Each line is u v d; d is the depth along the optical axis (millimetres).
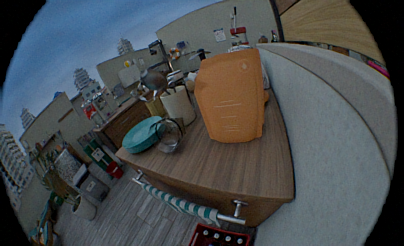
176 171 268
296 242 71
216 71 192
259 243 284
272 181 173
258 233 393
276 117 294
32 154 738
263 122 287
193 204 274
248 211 287
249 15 2605
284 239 111
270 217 276
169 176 262
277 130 257
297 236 77
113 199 1146
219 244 511
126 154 402
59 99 1511
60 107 1572
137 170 462
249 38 3273
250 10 2437
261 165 206
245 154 241
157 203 996
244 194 177
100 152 1366
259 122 238
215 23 3303
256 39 3185
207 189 219
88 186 1011
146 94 1680
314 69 77
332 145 62
